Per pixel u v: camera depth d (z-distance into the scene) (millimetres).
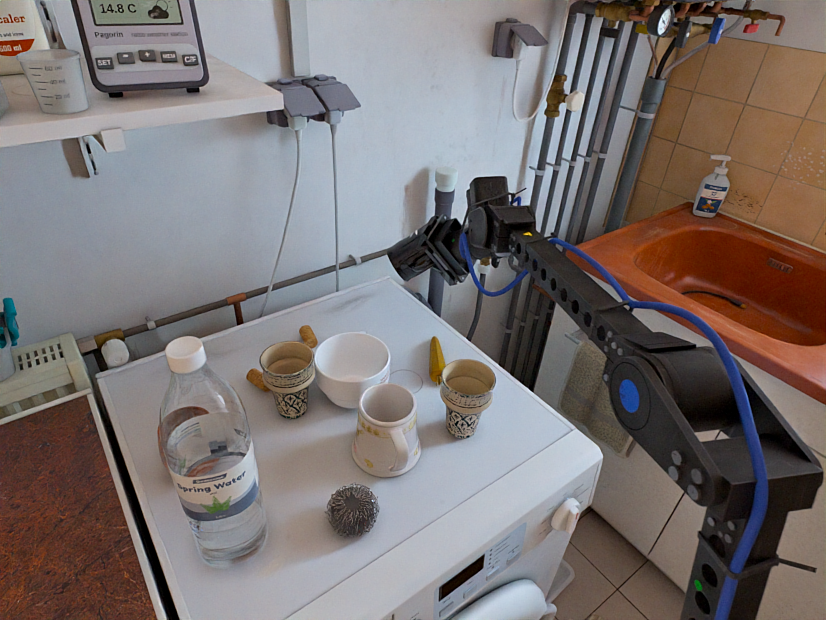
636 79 1500
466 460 773
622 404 429
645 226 1485
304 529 674
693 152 1585
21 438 770
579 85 1369
